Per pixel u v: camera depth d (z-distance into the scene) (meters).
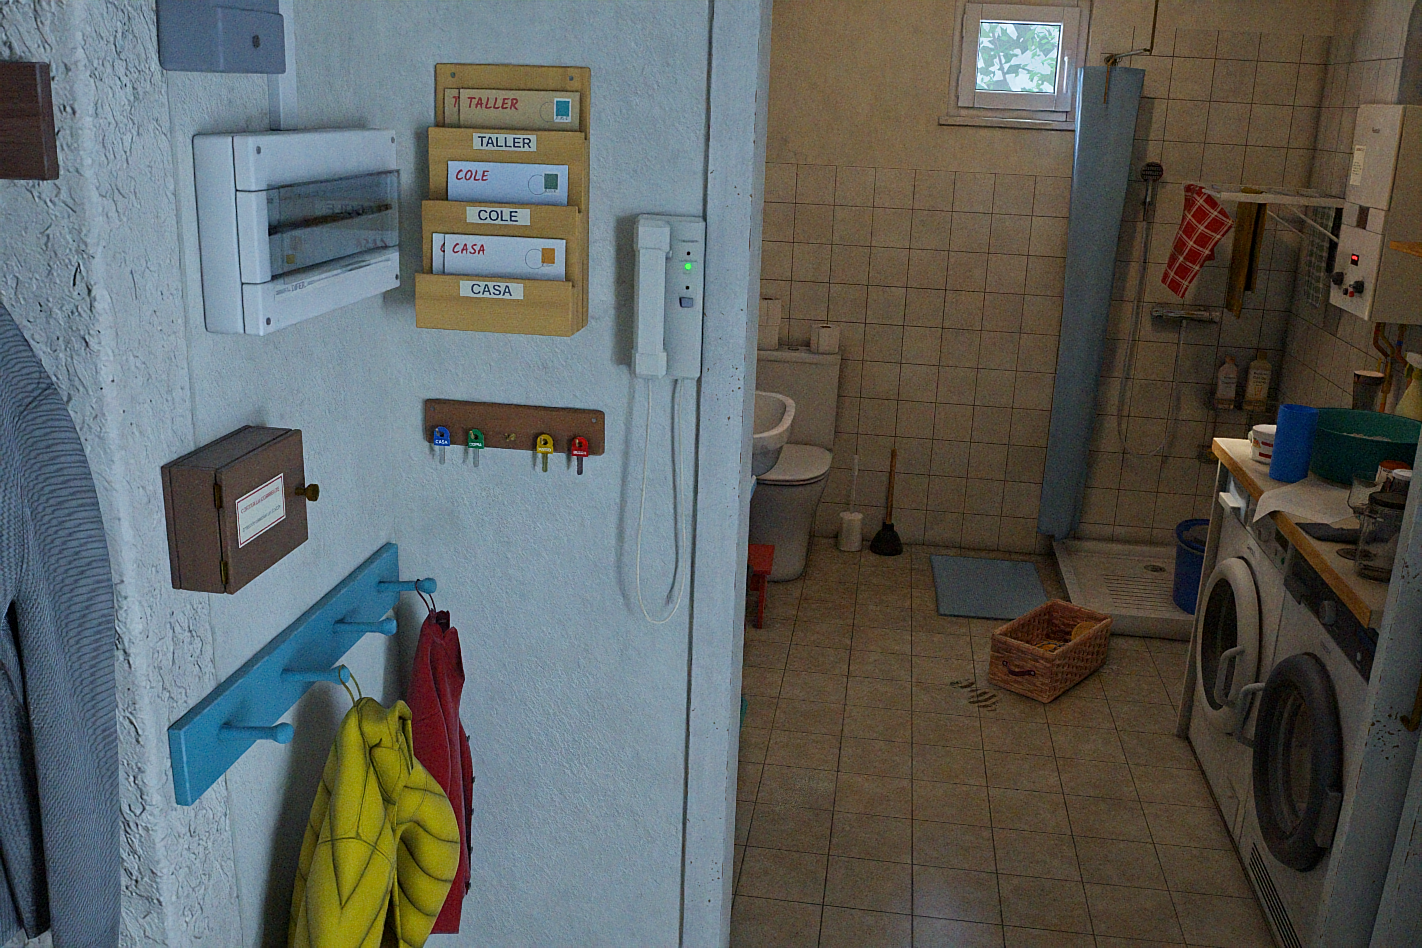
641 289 1.623
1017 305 4.808
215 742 1.326
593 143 1.636
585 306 1.679
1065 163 4.639
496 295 1.611
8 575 1.026
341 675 1.453
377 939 1.436
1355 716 2.359
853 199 4.788
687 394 1.713
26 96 1.042
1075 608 4.117
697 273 1.638
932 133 4.680
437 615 1.768
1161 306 4.711
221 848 1.389
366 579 1.702
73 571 1.143
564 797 1.922
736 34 1.559
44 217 1.090
